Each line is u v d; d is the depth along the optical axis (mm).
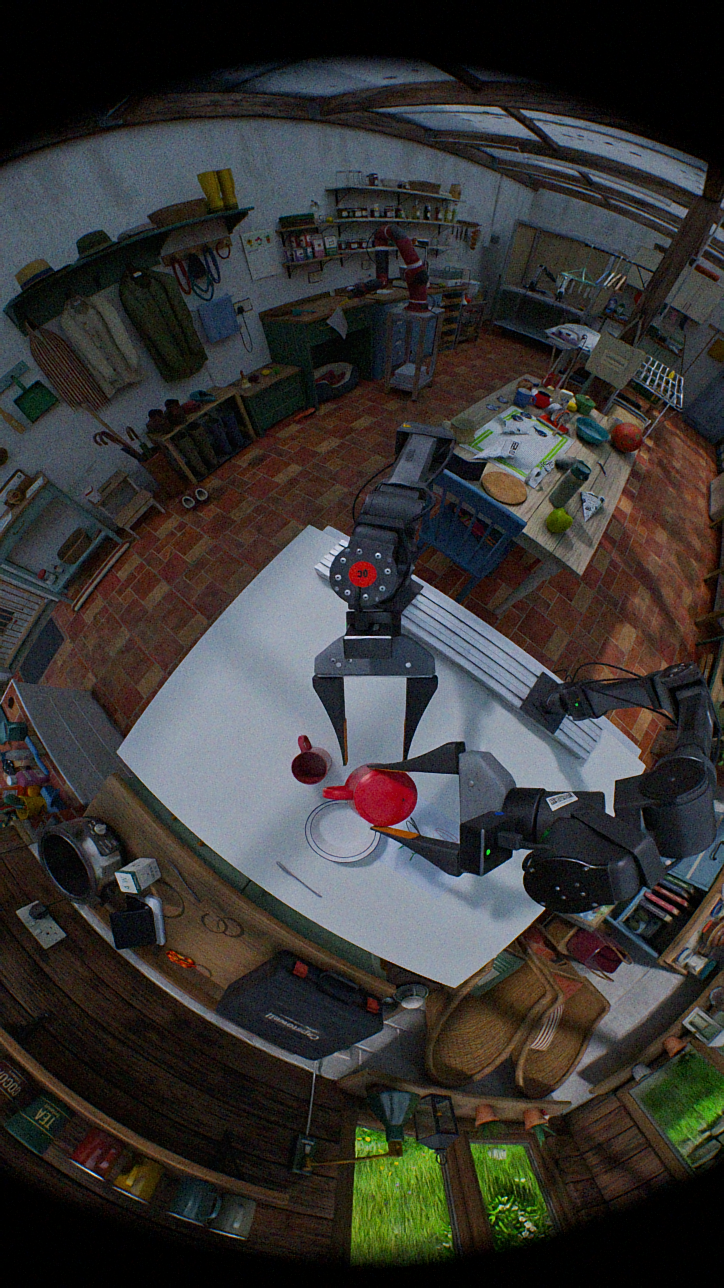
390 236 603
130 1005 358
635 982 618
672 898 716
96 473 1464
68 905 521
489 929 594
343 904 639
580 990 785
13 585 1445
